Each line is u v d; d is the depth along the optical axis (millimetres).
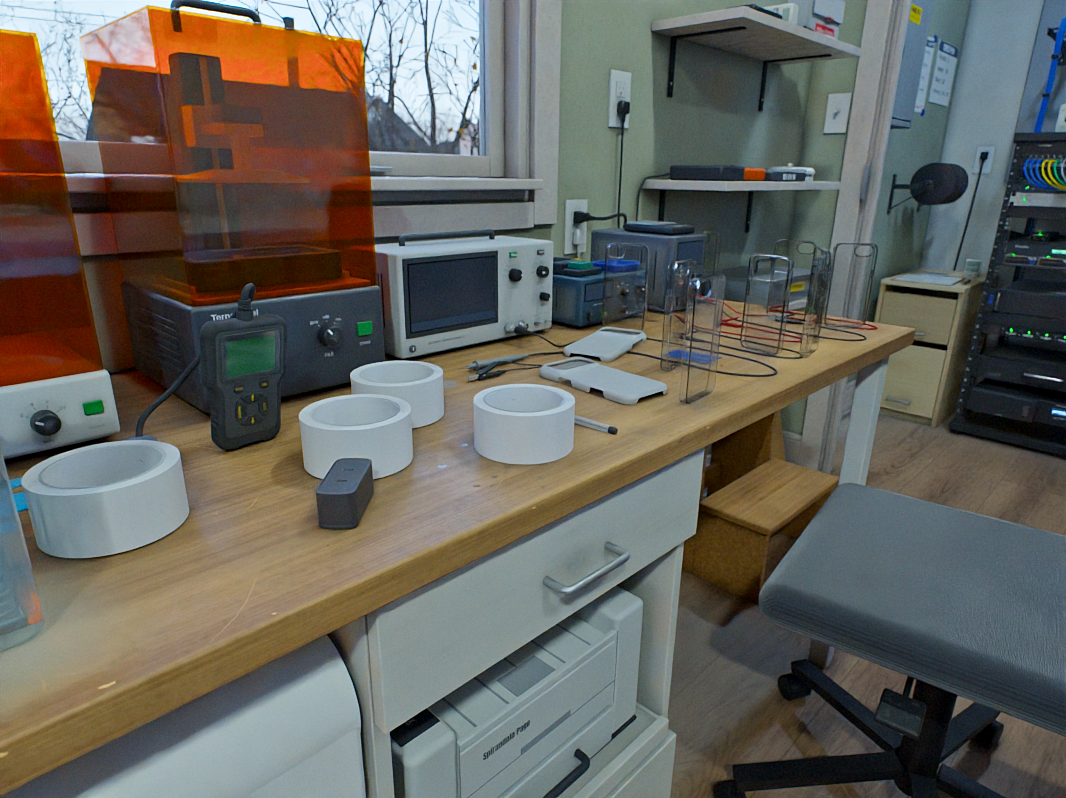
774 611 921
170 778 440
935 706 1025
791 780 1084
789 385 894
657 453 691
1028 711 763
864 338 1149
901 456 2599
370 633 504
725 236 1976
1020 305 2581
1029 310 2565
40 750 335
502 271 1055
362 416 668
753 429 2009
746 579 1688
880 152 2045
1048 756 1253
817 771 1089
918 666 824
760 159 2016
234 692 487
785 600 914
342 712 521
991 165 3082
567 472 622
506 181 1268
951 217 3239
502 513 546
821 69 2094
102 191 819
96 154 880
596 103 1463
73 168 866
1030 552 1019
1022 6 2888
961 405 2799
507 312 1084
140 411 762
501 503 562
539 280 1119
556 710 762
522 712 715
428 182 1146
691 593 1726
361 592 457
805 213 2224
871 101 2002
